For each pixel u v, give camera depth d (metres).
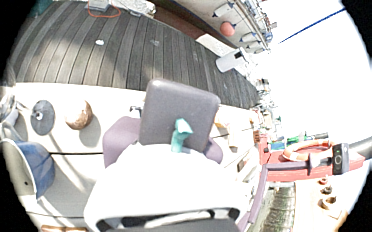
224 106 0.430
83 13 0.575
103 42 0.815
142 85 1.094
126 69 0.989
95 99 0.149
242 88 3.289
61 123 0.100
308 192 0.274
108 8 0.815
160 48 1.344
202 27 2.325
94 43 0.743
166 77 1.329
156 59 1.271
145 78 1.130
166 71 1.346
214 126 0.358
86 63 0.695
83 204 0.088
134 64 1.059
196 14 1.712
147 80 1.143
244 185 0.328
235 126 0.407
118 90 0.180
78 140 0.117
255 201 0.233
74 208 0.073
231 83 2.701
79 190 0.094
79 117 0.106
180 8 1.595
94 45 0.757
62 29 0.429
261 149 0.811
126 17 1.015
